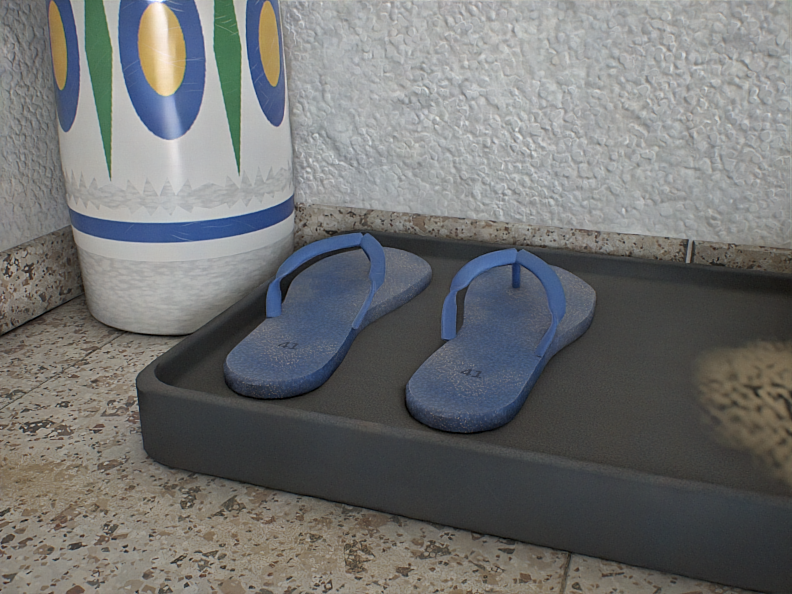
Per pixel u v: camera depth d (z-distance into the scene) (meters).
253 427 0.467
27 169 0.696
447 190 0.780
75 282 0.762
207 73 0.618
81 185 0.654
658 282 0.711
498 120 0.742
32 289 0.710
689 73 0.677
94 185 0.645
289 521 0.454
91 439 0.534
